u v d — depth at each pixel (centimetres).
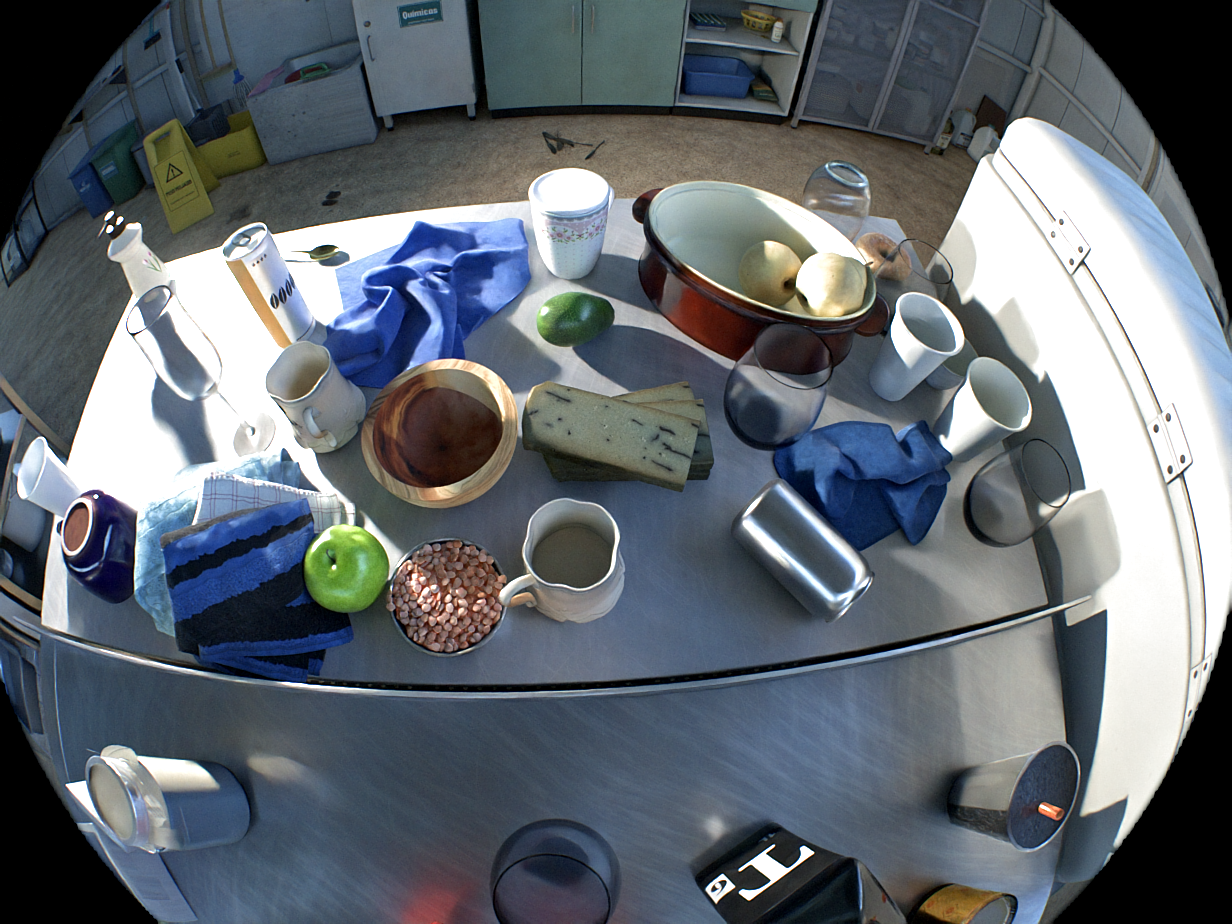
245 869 32.0
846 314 51.8
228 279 62.8
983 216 55.3
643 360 57.2
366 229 66.5
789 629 45.1
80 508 38.3
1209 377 25.0
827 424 54.6
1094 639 40.2
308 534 40.6
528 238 65.4
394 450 48.5
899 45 185.1
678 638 44.7
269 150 214.7
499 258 61.3
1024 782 27.6
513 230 64.2
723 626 45.2
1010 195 49.1
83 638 39.5
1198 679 20.0
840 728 41.1
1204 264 111.1
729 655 44.1
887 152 242.4
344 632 42.9
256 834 34.0
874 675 43.2
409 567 42.6
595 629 44.9
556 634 44.5
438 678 42.4
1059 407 47.3
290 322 53.4
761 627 45.2
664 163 218.2
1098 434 41.0
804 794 38.5
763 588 46.8
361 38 177.4
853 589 40.5
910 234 207.9
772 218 60.5
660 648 44.3
